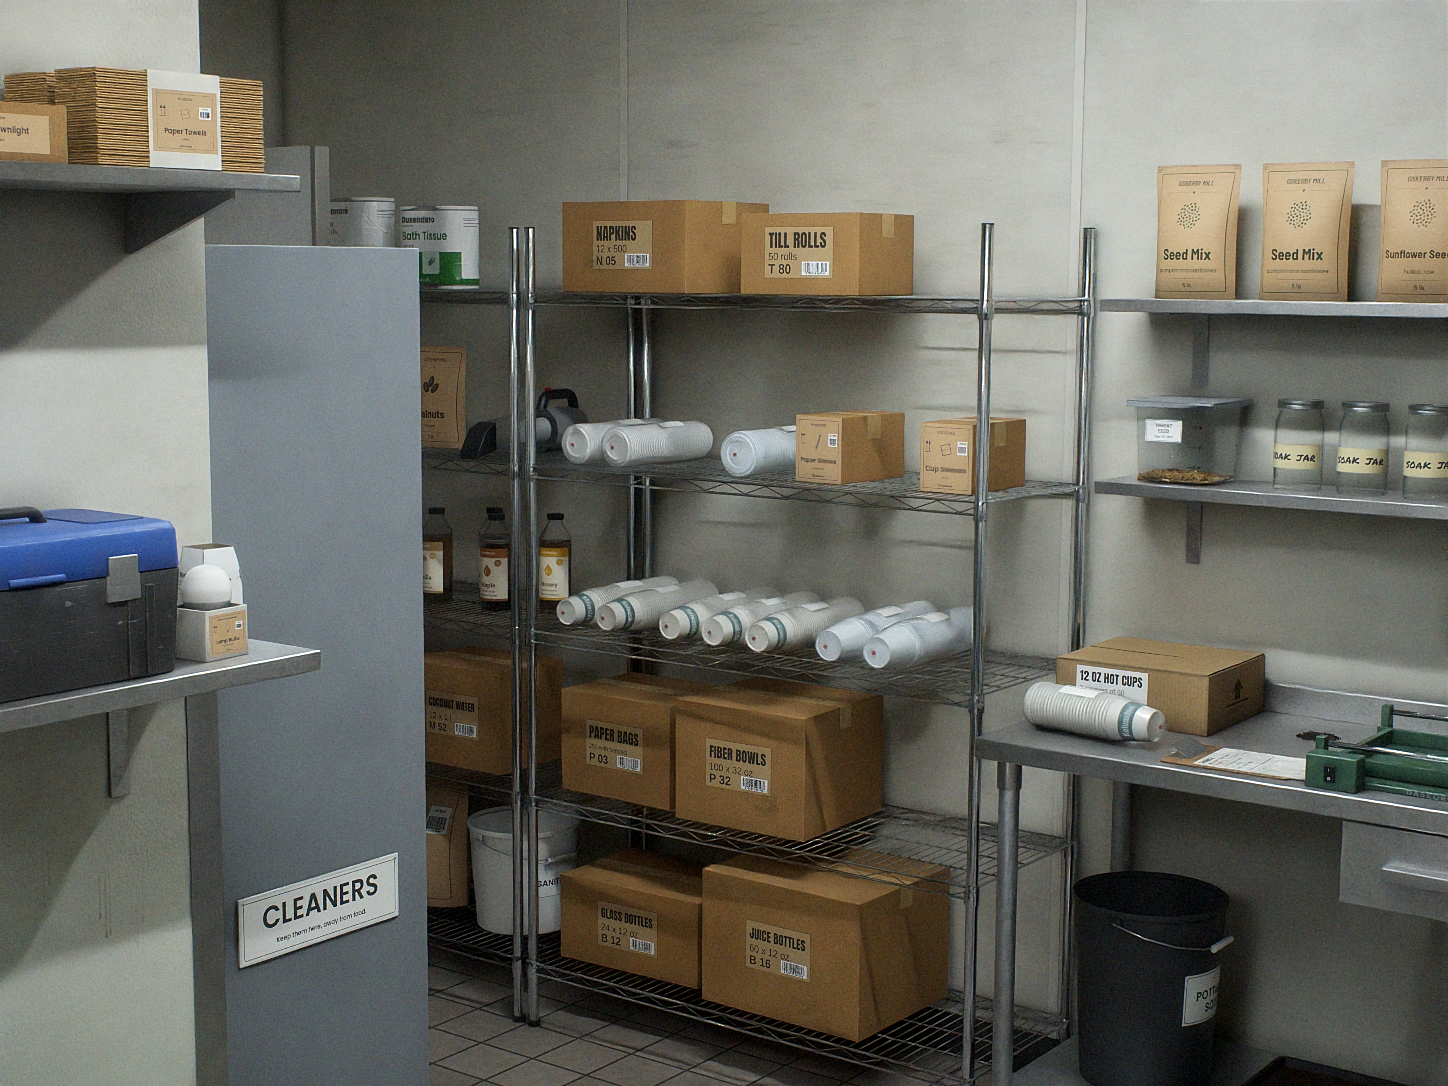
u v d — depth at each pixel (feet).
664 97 16.203
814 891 14.481
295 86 18.674
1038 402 14.517
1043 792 14.809
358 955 10.144
